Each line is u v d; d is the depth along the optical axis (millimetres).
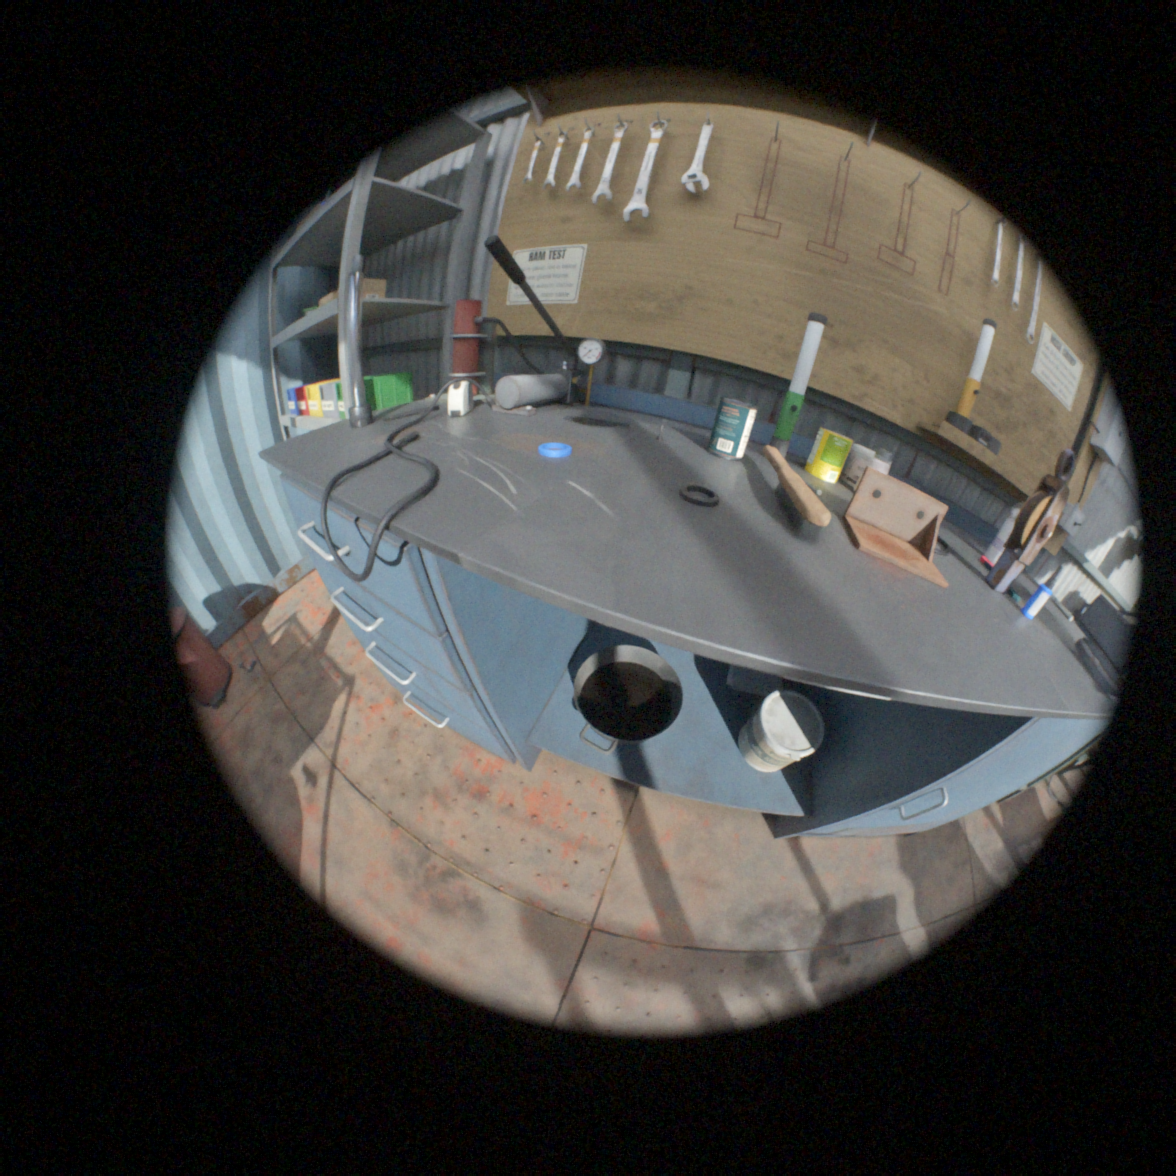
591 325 637
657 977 277
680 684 793
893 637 187
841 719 649
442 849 450
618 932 383
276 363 495
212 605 437
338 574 369
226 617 511
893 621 204
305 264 366
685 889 504
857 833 514
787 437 548
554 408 638
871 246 364
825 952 294
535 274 577
